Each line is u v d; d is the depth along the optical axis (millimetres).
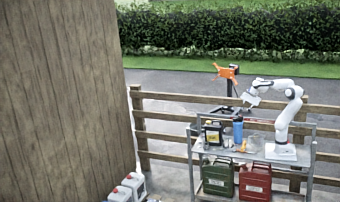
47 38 2845
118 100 4038
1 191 2507
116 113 4019
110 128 3912
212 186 3863
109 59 3783
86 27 3340
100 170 3775
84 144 3457
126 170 4357
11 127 2554
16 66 2555
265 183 3598
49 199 3015
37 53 2752
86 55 3379
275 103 3567
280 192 3849
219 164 3763
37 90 2781
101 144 3760
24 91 2649
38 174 2862
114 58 3881
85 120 3442
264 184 3607
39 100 2811
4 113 2482
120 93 4076
